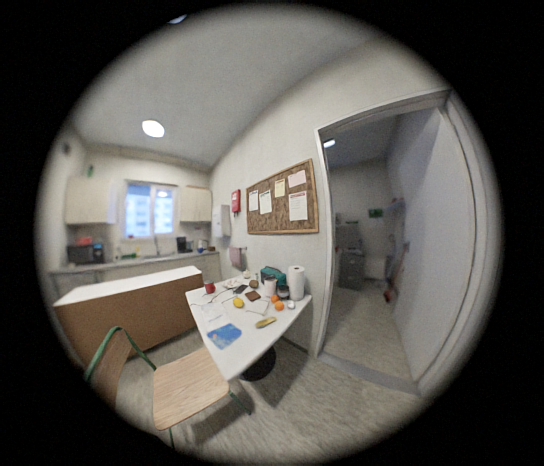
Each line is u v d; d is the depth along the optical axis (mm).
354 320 1030
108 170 793
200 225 2129
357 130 1120
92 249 581
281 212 882
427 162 373
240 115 1029
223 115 988
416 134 494
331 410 260
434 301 332
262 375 566
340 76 376
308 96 586
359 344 700
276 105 823
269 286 714
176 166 1662
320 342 683
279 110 806
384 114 339
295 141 743
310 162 666
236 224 1406
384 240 1729
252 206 1134
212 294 757
